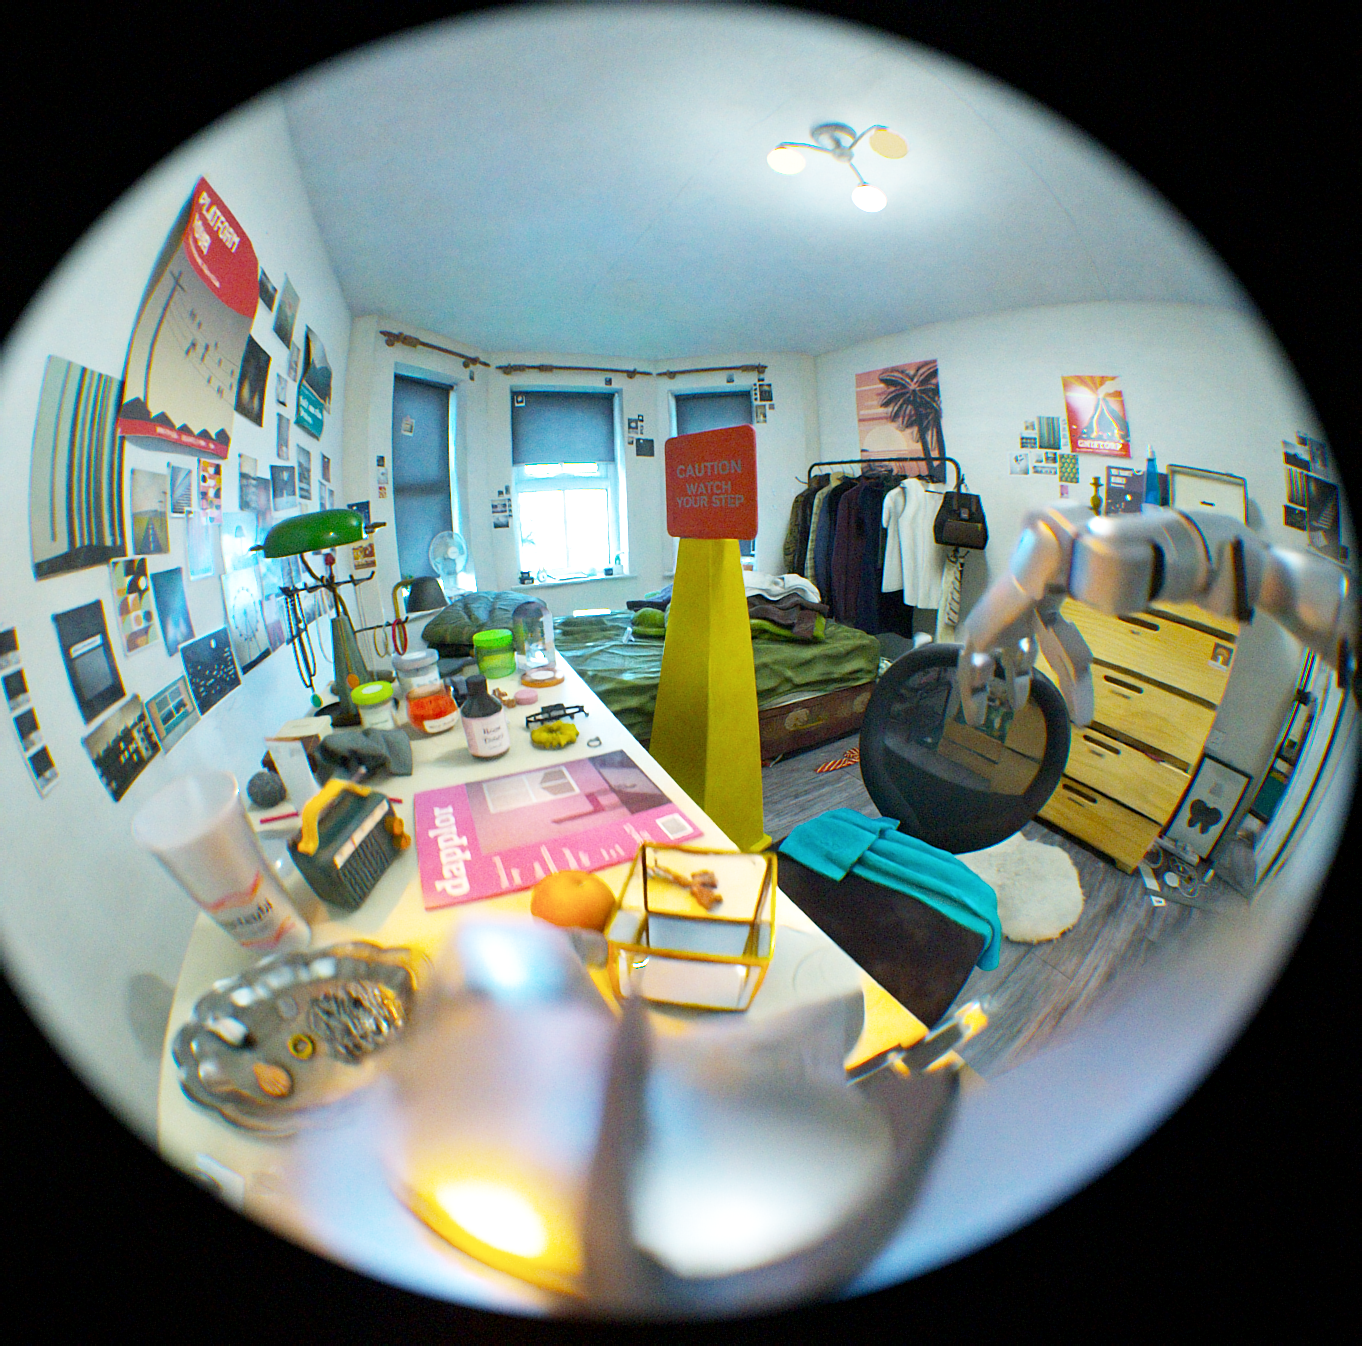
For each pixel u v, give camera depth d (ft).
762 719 5.579
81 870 0.426
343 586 5.260
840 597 7.264
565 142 1.511
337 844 0.989
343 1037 0.527
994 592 0.826
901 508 5.792
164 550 1.310
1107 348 2.160
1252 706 1.388
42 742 0.411
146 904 0.711
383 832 1.207
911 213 2.011
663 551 10.093
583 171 2.019
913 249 2.732
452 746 2.077
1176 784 1.914
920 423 5.836
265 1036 0.449
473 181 1.899
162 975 0.567
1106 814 2.797
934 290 3.574
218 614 1.962
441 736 2.178
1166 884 1.854
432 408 6.599
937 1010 1.099
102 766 0.737
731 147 1.585
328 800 1.039
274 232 1.143
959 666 1.056
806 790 5.342
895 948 1.505
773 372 7.697
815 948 0.919
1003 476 4.767
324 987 0.681
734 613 3.060
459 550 8.121
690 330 6.674
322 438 4.035
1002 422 4.413
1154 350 1.459
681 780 3.382
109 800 0.729
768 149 1.538
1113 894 2.236
